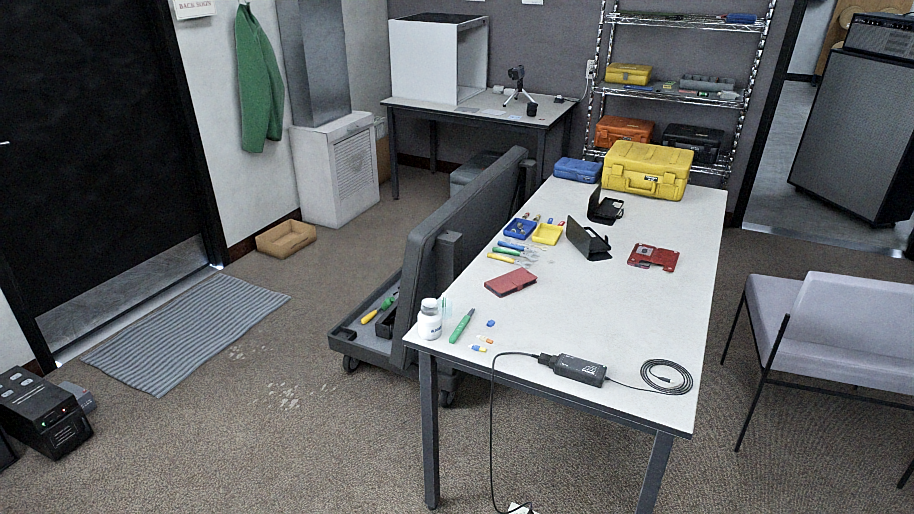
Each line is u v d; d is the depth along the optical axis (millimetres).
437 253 1866
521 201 2612
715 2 3201
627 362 1402
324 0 3253
